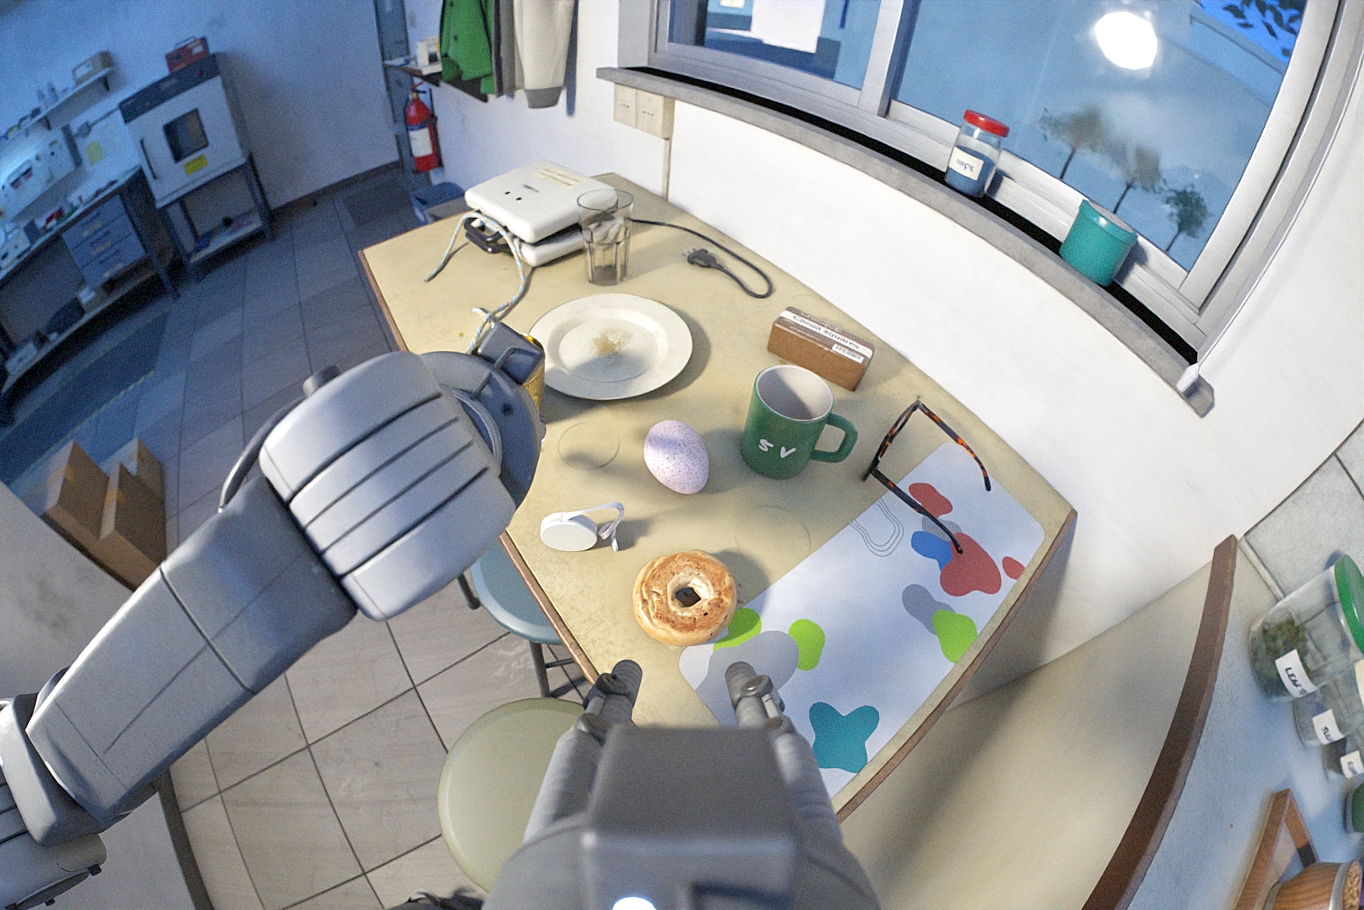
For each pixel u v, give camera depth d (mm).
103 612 783
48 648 511
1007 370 535
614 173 1011
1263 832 136
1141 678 353
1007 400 554
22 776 58
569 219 701
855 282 675
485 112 1410
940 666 399
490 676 1071
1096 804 268
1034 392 515
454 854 490
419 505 133
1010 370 532
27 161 844
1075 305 420
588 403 566
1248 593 279
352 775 881
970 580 453
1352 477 170
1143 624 430
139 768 92
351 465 123
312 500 123
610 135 956
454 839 500
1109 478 463
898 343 665
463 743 580
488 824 518
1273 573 277
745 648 407
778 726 163
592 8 756
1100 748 330
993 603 438
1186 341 358
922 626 423
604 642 405
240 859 682
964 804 483
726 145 727
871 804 756
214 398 1548
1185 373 278
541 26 759
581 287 709
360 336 1778
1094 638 541
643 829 58
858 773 345
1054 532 496
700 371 609
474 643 1115
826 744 359
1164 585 427
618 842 56
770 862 55
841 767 347
